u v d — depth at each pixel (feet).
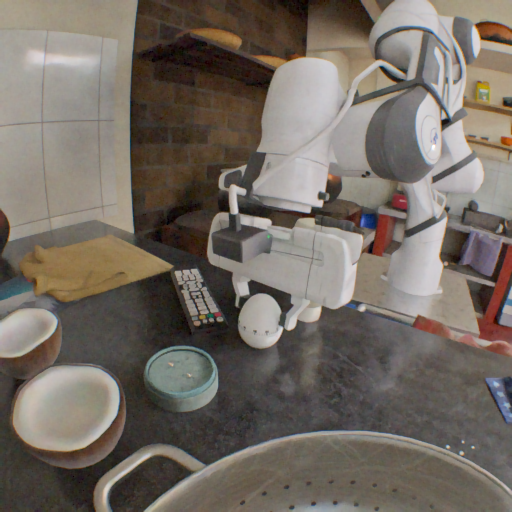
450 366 1.061
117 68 2.689
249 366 1.085
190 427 0.796
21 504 0.416
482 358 1.088
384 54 1.179
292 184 0.968
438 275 2.317
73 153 2.595
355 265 0.991
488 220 6.048
